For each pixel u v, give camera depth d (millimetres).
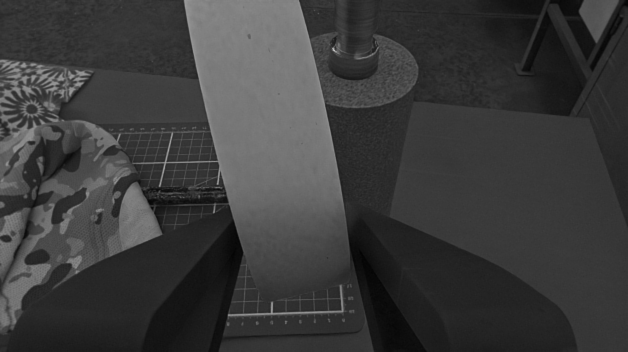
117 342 69
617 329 327
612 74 993
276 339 322
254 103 101
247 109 101
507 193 408
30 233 373
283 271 119
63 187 383
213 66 101
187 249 99
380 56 278
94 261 353
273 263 116
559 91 1625
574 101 1589
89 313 71
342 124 256
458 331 71
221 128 101
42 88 501
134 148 441
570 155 439
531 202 402
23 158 379
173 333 82
